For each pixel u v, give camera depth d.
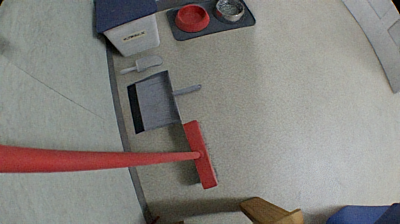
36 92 0.316
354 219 0.612
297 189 0.849
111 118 0.773
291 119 0.922
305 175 0.863
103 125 0.668
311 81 0.965
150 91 0.953
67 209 0.312
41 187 0.261
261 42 1.014
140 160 0.325
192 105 0.940
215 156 0.890
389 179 0.826
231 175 0.871
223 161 0.885
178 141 0.906
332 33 1.045
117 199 0.575
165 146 0.902
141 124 0.917
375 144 0.882
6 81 0.219
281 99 0.944
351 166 0.862
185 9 1.018
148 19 0.768
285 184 0.857
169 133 0.914
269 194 0.849
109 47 0.971
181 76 0.972
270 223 0.453
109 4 0.733
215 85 0.960
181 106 0.940
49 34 0.387
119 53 1.008
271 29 1.035
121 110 0.931
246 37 1.020
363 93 0.953
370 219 0.513
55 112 0.381
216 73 0.974
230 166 0.880
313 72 0.977
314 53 1.005
